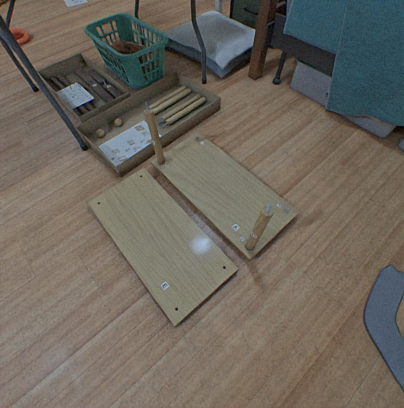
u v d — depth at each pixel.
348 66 0.973
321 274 0.798
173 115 1.170
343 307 0.744
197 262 0.798
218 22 1.343
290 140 1.111
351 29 0.889
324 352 0.684
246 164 1.044
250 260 0.829
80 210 0.948
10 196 0.991
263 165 1.039
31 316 0.753
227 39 1.300
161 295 0.747
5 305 0.771
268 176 1.009
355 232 0.871
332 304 0.749
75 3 2.001
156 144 0.888
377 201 0.935
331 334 0.707
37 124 1.216
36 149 1.125
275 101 1.258
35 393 0.651
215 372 0.668
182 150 1.033
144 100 1.269
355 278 0.788
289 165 1.036
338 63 0.996
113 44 1.320
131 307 0.761
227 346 0.699
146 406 0.632
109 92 1.291
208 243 0.831
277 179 1.000
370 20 0.829
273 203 0.889
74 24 1.792
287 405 0.626
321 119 1.180
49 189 1.004
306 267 0.811
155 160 1.009
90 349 0.703
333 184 0.981
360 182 0.983
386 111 0.971
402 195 0.946
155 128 0.823
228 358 0.684
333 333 0.708
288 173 1.014
